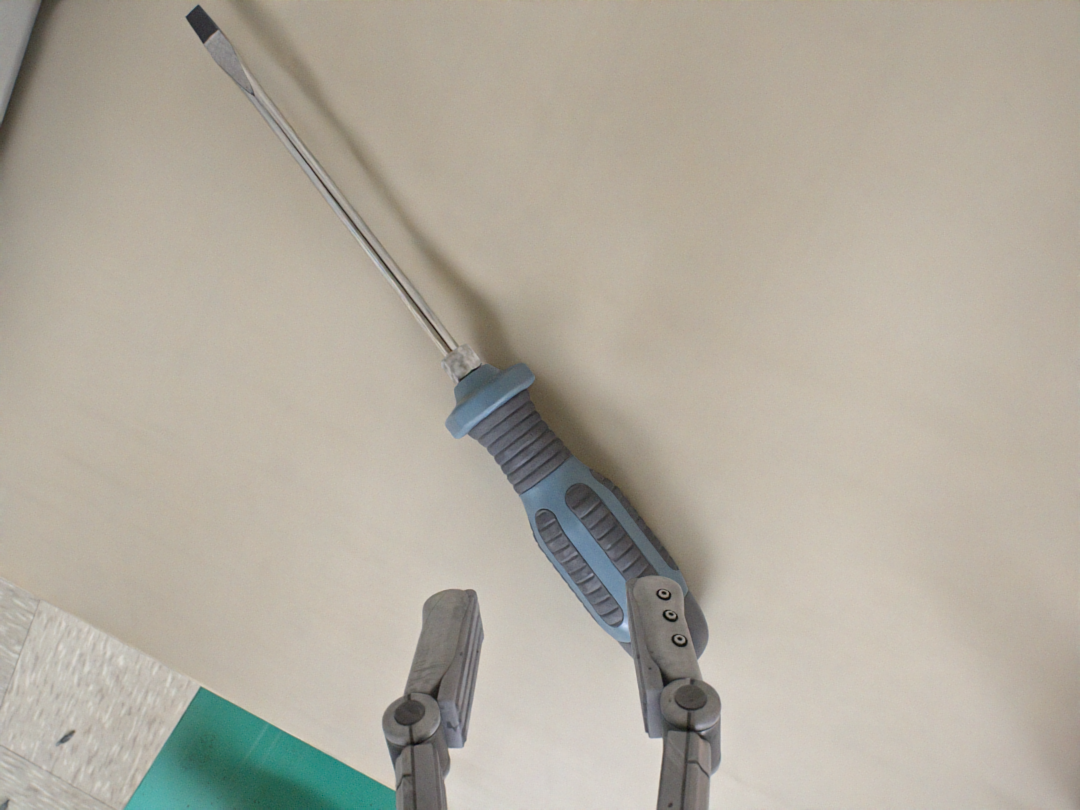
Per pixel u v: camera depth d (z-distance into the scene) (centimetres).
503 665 26.6
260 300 26.7
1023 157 22.7
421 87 25.2
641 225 24.6
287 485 27.2
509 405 23.2
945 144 23.0
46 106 27.3
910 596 24.3
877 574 24.4
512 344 25.5
